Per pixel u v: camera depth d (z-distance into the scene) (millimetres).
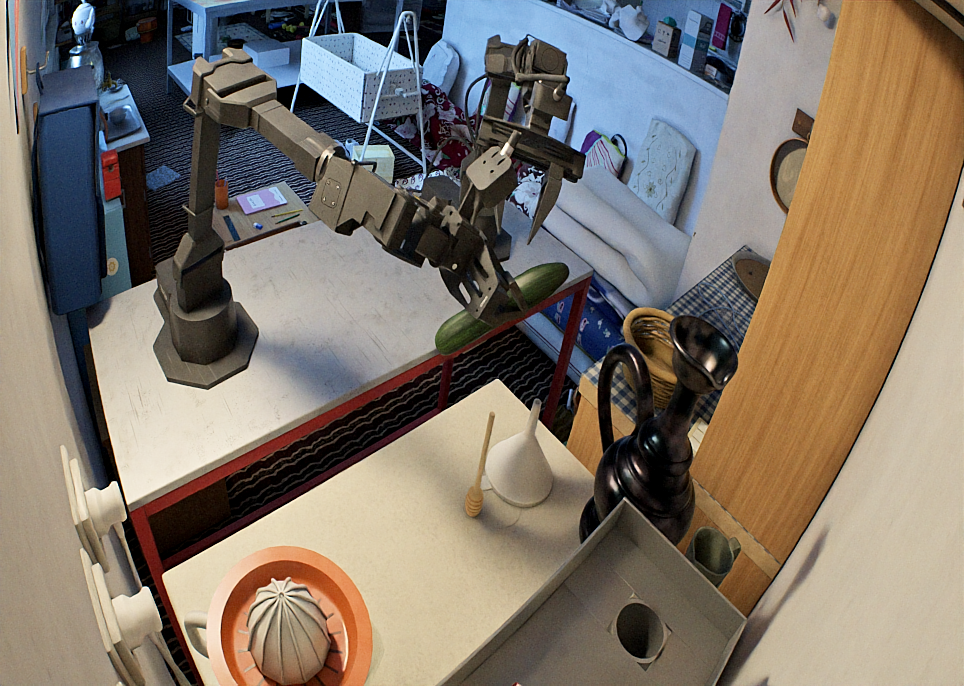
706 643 408
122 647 286
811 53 1234
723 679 639
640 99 3466
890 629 190
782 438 682
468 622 682
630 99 3525
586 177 2496
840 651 253
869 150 498
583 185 2366
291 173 3419
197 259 815
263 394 869
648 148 3389
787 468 683
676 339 460
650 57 3317
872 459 437
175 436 761
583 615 417
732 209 1582
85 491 377
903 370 448
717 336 489
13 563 131
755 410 710
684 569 438
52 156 670
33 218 732
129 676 293
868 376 559
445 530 779
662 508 504
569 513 841
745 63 1413
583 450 994
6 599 110
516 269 1297
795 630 409
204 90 617
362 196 572
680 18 5089
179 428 774
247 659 417
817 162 560
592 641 401
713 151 3158
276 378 901
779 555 714
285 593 404
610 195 2429
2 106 266
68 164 702
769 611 610
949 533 167
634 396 938
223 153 3492
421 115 3427
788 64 1303
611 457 554
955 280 323
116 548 1039
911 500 253
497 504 830
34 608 140
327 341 994
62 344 986
